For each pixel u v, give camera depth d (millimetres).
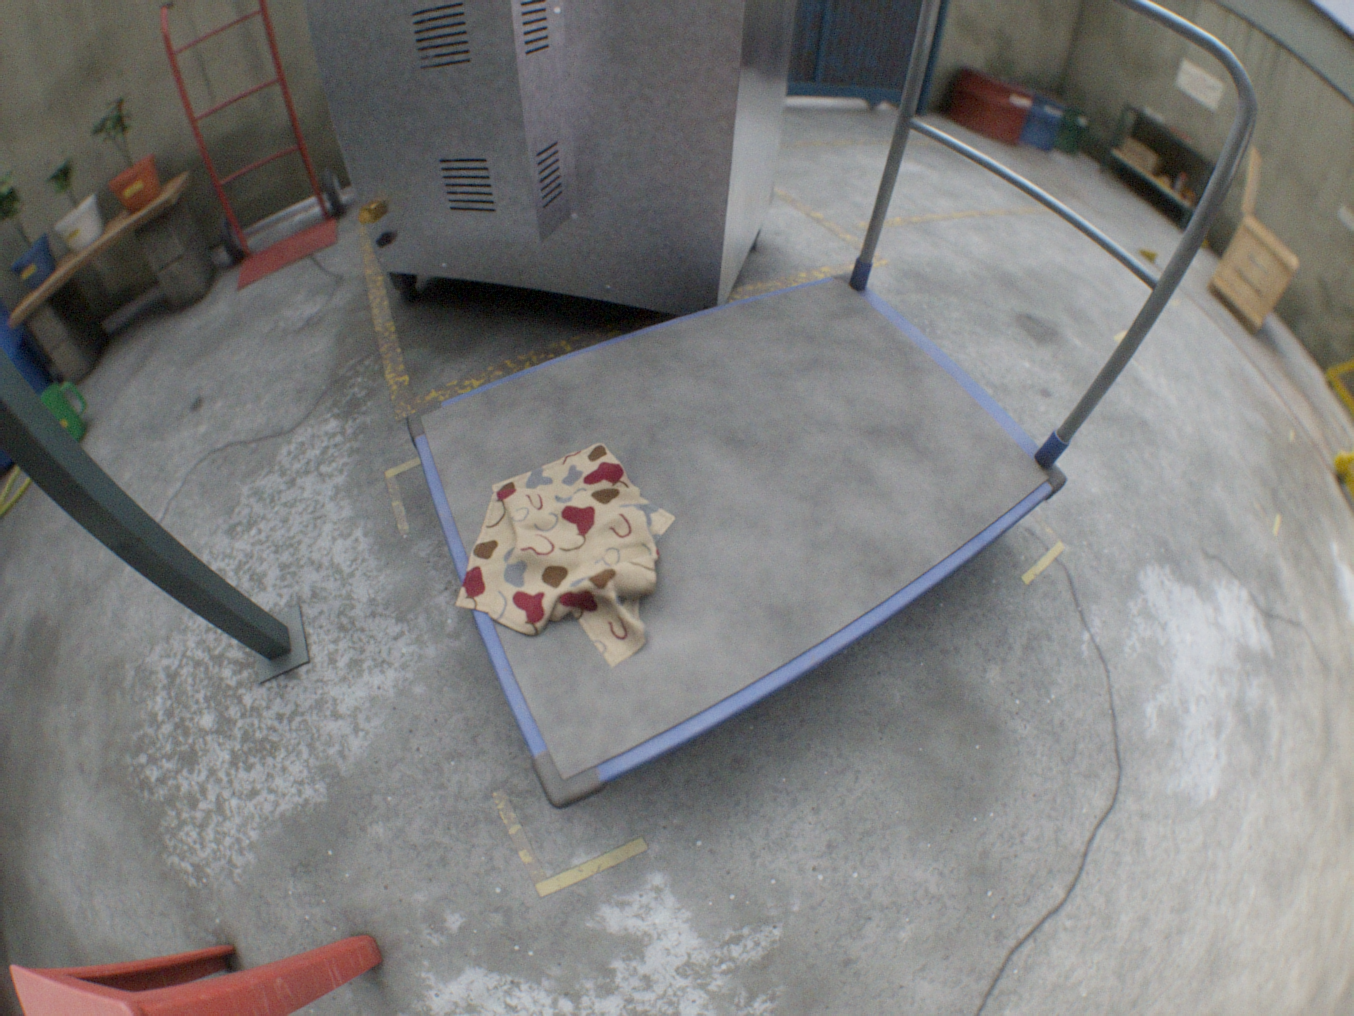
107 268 1322
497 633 576
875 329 878
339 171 1737
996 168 561
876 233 845
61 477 311
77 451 337
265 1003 269
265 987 285
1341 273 1112
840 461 709
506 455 714
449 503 671
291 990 314
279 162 1544
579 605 580
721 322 872
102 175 1026
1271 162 1326
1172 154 2247
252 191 1565
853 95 2409
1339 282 1169
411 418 758
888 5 1920
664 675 552
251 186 1545
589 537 624
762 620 586
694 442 725
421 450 726
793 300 916
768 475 695
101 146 933
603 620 578
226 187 1475
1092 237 481
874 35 2094
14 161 619
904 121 653
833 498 676
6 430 234
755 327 867
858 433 738
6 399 223
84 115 772
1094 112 2725
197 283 1344
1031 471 707
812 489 683
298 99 1381
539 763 502
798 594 603
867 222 1512
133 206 1009
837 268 1327
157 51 818
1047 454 695
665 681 549
